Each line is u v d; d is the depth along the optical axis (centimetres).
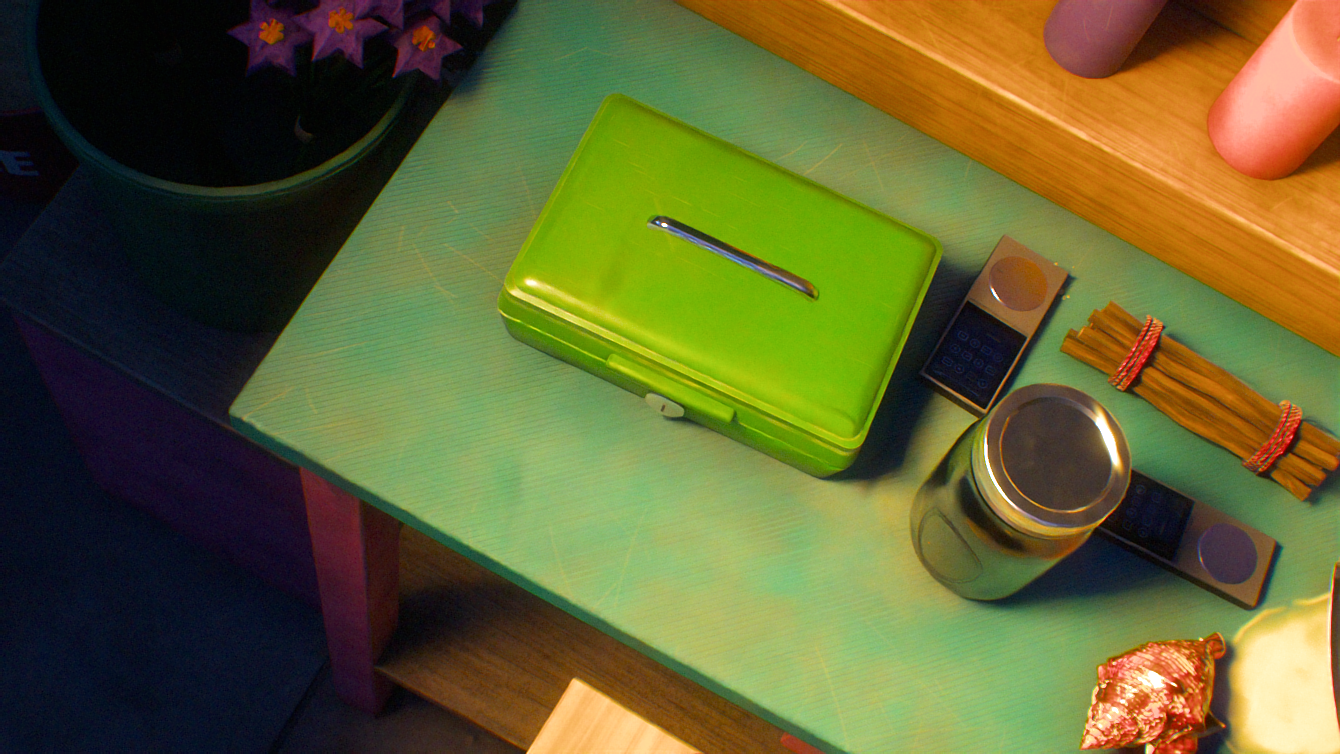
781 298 87.1
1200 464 95.1
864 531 90.3
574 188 87.7
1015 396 79.7
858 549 89.9
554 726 87.5
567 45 98.7
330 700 159.2
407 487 87.2
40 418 164.8
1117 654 90.0
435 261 92.2
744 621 87.4
